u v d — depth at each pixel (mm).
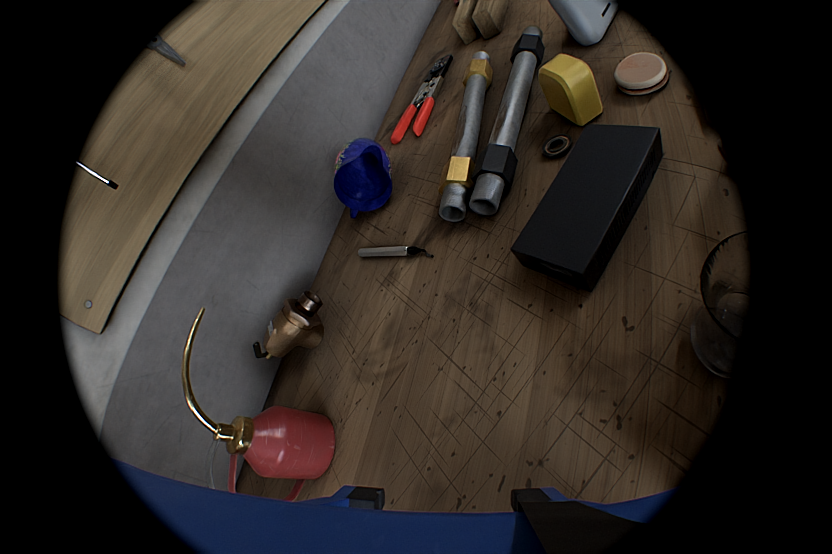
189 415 407
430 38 799
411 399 312
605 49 354
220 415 440
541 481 206
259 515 51
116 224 339
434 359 317
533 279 286
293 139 549
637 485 167
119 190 340
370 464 307
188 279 418
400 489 273
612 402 201
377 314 408
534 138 368
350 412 358
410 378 325
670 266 213
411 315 367
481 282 323
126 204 347
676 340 191
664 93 272
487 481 230
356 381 376
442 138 505
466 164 375
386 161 496
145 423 363
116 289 338
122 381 348
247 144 486
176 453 388
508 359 267
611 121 303
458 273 349
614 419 195
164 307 393
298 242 552
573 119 326
